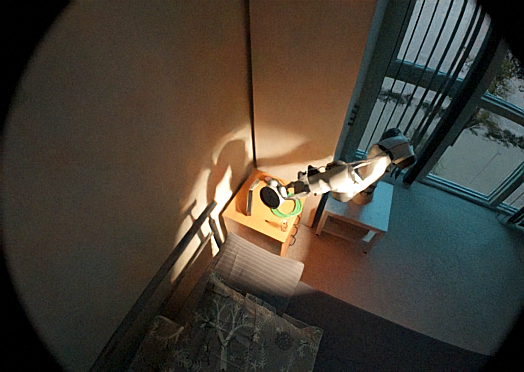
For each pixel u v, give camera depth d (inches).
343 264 73.08
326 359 41.06
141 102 27.62
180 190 41.64
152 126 30.68
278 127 54.57
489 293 66.59
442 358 40.25
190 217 48.00
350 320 45.15
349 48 35.97
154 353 35.33
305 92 45.18
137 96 26.76
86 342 31.02
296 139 54.86
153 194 35.58
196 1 28.72
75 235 25.16
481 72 54.32
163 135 33.16
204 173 46.94
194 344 32.81
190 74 33.46
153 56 26.55
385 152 40.24
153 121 30.52
